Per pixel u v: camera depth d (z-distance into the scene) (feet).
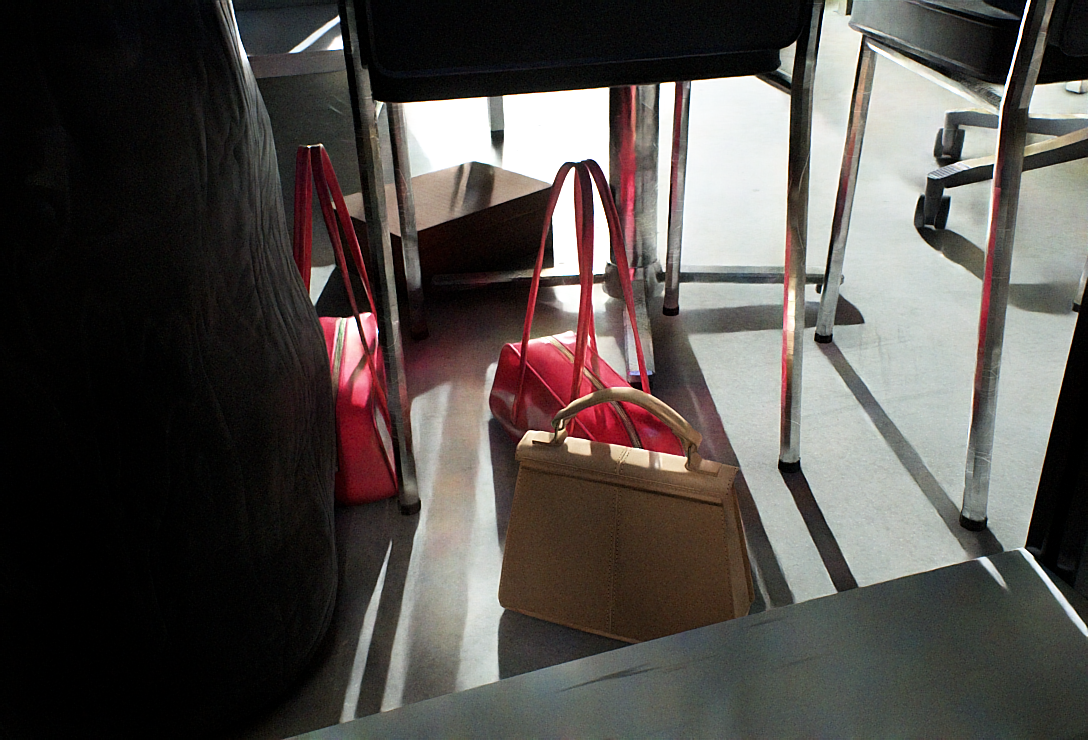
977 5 3.266
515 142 7.693
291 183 7.049
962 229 5.756
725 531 2.810
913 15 3.494
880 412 4.107
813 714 1.801
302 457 2.689
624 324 4.646
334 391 3.694
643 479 2.847
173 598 2.456
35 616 2.405
